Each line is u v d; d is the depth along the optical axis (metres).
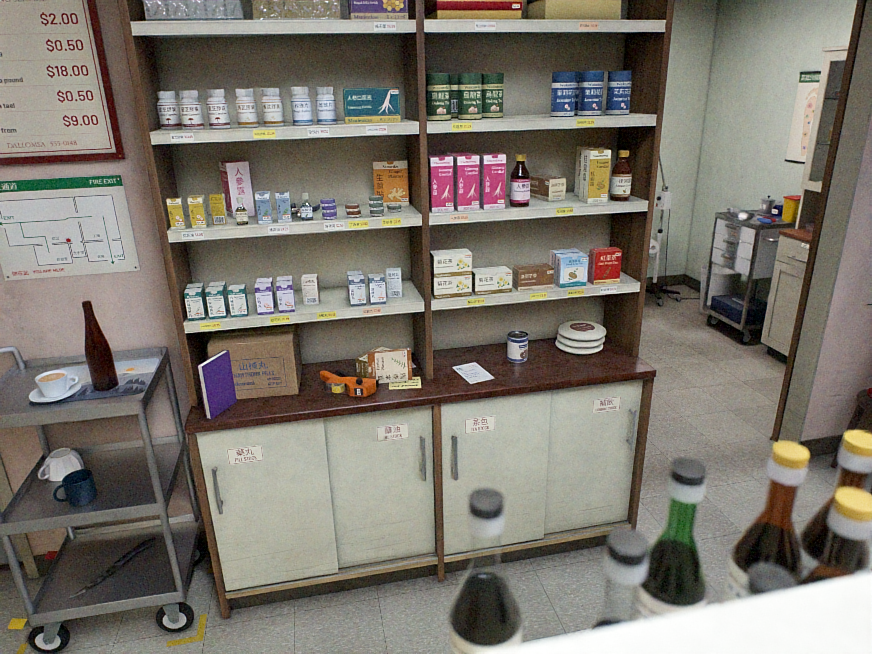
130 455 2.210
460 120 1.881
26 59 1.799
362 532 2.214
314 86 1.982
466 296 2.088
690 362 4.115
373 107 1.813
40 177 1.920
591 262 2.171
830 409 2.973
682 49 4.942
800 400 2.963
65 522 1.865
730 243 4.271
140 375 1.999
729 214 4.361
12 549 1.870
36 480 2.075
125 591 2.074
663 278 5.639
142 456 2.202
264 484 2.038
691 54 4.972
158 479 1.887
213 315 1.929
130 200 1.999
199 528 2.367
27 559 2.352
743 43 4.647
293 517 2.106
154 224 2.040
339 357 2.327
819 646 0.361
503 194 1.991
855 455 0.628
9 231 1.951
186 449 2.295
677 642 0.367
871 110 2.450
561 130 2.201
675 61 4.965
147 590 2.077
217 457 1.968
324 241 2.163
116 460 2.181
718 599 2.219
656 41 1.953
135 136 1.937
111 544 2.294
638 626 0.379
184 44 1.864
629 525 2.436
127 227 2.021
